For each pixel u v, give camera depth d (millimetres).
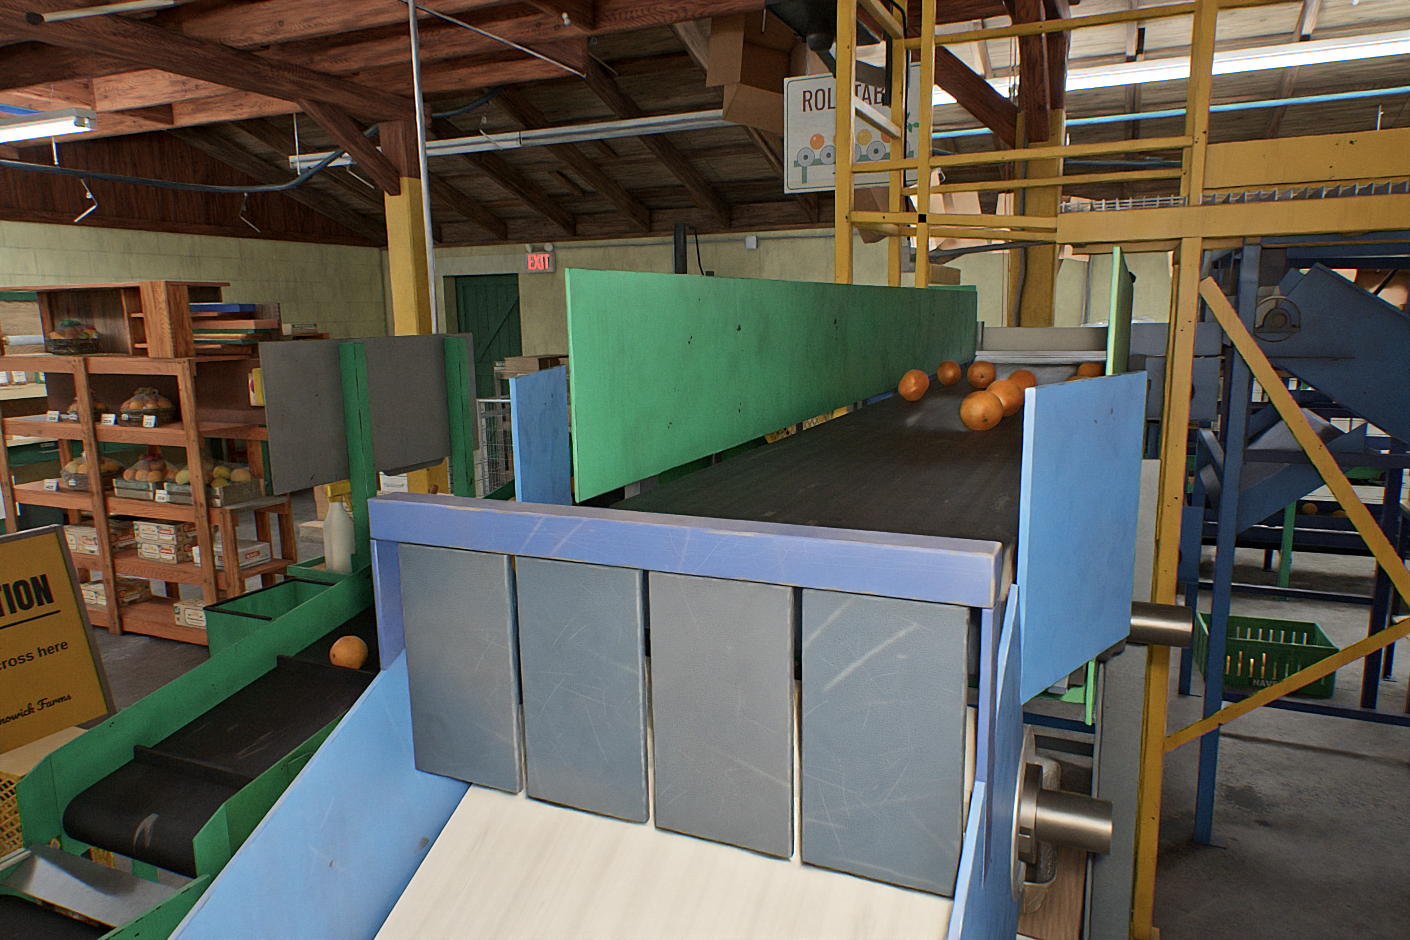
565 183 8614
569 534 492
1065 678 640
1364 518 2167
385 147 5568
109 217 7703
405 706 581
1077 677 716
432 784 609
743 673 475
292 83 4774
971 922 401
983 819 420
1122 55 5789
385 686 564
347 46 4873
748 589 465
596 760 523
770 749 476
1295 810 3164
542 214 8926
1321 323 2887
